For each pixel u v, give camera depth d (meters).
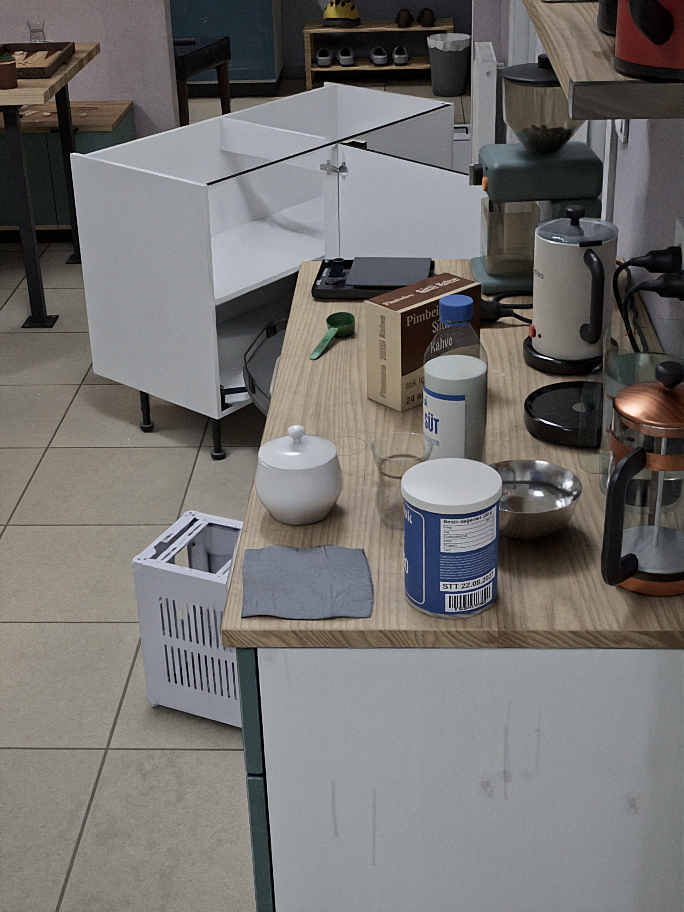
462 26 7.473
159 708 2.561
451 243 3.278
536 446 1.505
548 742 1.250
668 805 1.277
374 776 1.277
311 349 1.773
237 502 3.267
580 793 1.275
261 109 3.797
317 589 1.254
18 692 2.618
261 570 1.277
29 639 2.777
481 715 1.239
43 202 5.009
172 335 3.382
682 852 1.302
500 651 1.206
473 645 1.201
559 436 1.496
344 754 1.267
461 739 1.253
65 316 4.415
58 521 3.211
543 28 1.274
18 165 4.118
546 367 1.676
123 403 3.796
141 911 2.107
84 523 3.198
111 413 3.740
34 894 2.146
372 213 3.437
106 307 3.512
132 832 2.264
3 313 4.457
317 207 4.005
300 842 1.319
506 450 1.499
